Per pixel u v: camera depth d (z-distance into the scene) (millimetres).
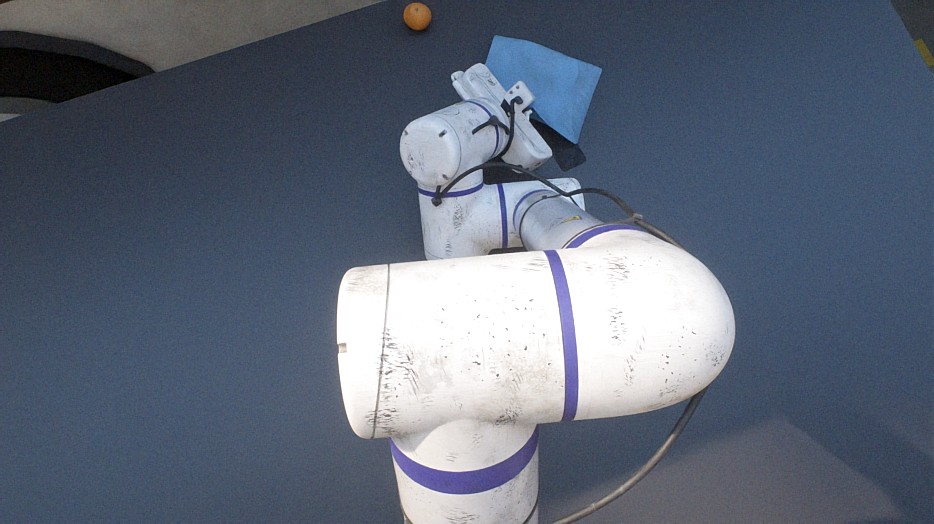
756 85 1227
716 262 1150
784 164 1191
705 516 1055
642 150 1199
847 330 1122
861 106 1215
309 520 1059
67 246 1166
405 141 938
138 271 1155
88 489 1072
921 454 1075
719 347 422
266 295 1143
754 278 1143
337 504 1064
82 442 1089
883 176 1184
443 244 989
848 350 1114
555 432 1087
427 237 1005
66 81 1604
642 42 1249
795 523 1052
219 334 1128
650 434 1085
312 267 1154
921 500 1058
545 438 1085
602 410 430
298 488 1070
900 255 1151
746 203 1174
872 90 1222
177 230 1171
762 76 1231
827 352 1113
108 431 1093
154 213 1179
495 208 976
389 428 427
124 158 1203
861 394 1097
